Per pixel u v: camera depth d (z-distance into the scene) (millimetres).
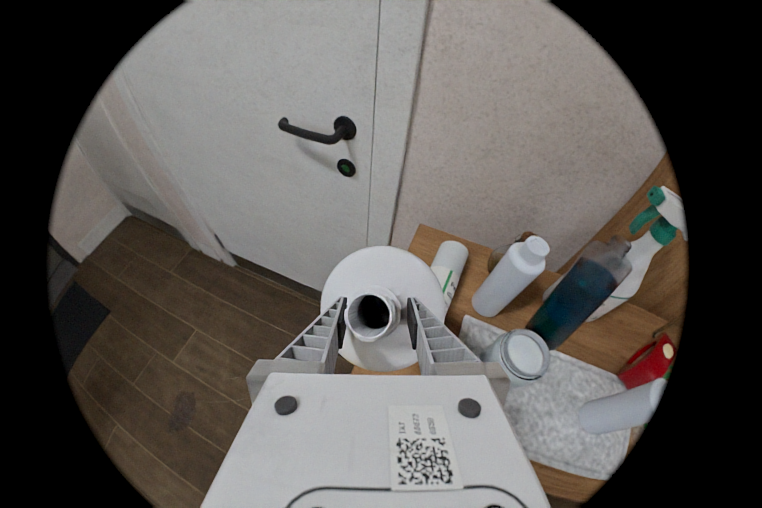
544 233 550
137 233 1665
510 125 420
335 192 728
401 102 452
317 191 755
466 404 70
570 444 347
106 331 1312
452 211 612
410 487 51
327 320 145
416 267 191
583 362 411
